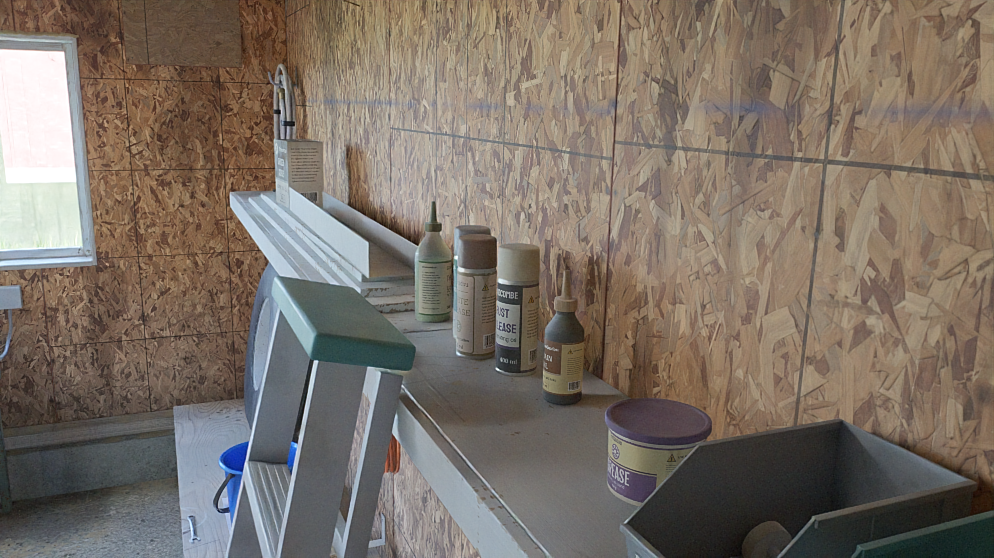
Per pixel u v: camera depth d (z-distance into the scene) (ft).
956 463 2.259
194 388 13.178
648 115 3.545
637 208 3.678
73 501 12.132
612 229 3.894
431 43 6.191
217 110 12.411
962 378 2.224
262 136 12.751
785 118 2.779
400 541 8.127
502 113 5.027
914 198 2.326
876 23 2.406
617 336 3.919
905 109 2.334
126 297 12.474
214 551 8.506
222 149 12.560
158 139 12.174
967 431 2.221
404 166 7.091
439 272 4.962
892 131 2.380
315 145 8.751
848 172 2.542
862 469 2.454
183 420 11.927
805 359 2.769
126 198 12.176
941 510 2.082
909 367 2.381
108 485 12.595
